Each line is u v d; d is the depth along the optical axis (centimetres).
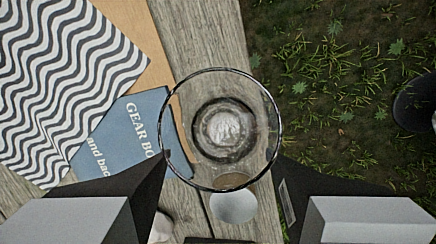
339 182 8.3
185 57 25.8
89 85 27.5
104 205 6.9
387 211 6.6
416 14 83.0
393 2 82.3
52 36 26.1
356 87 94.5
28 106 30.3
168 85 26.8
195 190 33.1
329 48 90.0
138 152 29.3
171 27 24.7
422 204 111.9
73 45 26.2
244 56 25.0
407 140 100.6
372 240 6.5
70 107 27.9
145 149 29.0
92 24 25.0
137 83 27.2
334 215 6.4
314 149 107.3
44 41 26.4
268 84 98.2
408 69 89.8
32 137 32.4
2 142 33.1
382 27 85.5
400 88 92.7
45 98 28.8
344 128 101.8
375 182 110.3
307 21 87.3
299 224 8.2
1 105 30.8
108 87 27.0
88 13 24.6
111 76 26.9
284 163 10.6
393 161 105.1
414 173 106.2
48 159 33.7
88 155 30.4
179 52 25.6
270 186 31.2
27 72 28.2
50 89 28.5
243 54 24.9
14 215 6.6
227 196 27.1
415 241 6.5
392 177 108.3
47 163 34.0
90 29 25.2
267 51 93.1
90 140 29.4
